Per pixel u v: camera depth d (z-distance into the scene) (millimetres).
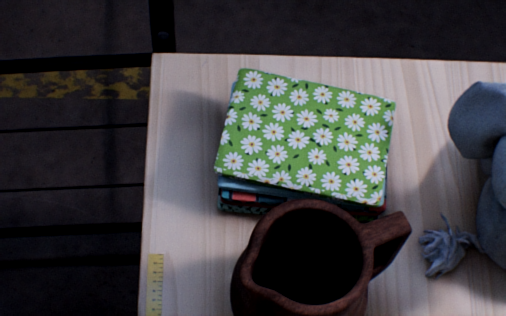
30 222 1776
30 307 1698
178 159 966
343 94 929
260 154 894
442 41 2012
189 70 1017
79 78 1928
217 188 953
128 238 1770
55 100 1901
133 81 1930
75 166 1835
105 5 2016
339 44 1995
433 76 1027
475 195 962
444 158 981
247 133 903
